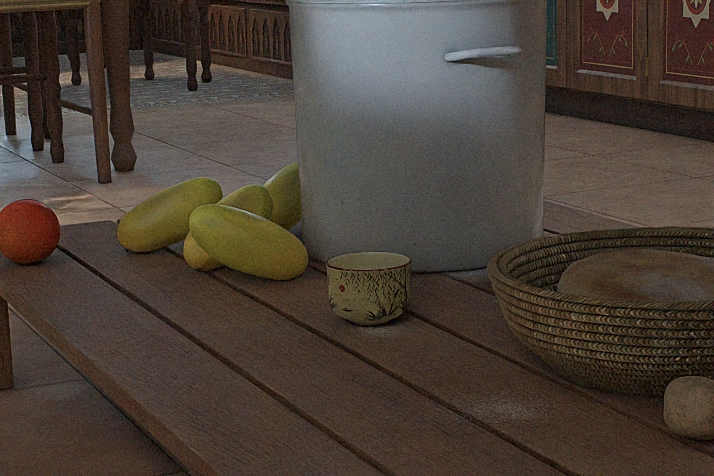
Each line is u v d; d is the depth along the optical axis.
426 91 1.676
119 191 3.516
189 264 1.761
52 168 3.883
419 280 1.693
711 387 1.139
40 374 2.094
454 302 1.592
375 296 1.482
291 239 1.698
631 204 3.162
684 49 3.986
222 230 1.682
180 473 1.698
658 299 1.262
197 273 1.762
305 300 1.620
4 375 2.024
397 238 1.716
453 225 1.712
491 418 1.222
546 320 1.250
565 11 4.456
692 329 1.197
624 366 1.228
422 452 1.150
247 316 1.562
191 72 5.496
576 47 4.427
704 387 1.139
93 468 1.723
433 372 1.350
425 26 1.660
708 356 1.211
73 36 5.798
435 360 1.386
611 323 1.212
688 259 1.363
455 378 1.331
